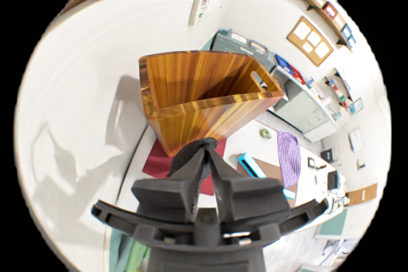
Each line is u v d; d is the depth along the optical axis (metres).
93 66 0.113
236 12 0.944
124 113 0.282
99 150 0.210
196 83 0.298
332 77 0.985
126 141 0.345
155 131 0.170
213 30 0.933
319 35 0.582
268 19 0.864
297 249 1.029
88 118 0.151
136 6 0.101
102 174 0.236
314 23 0.476
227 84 0.350
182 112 0.145
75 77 0.086
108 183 0.273
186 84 0.287
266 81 0.256
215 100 0.165
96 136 0.190
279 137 0.602
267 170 0.504
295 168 0.527
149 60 0.179
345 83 0.767
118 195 0.354
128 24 0.124
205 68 0.257
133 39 0.169
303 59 1.129
